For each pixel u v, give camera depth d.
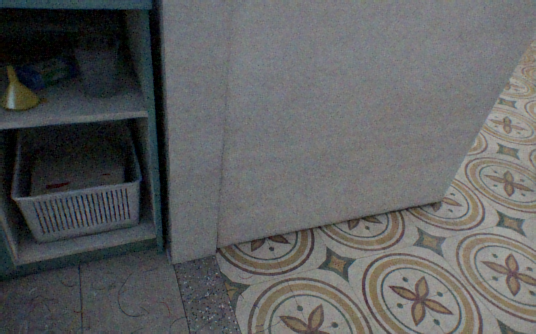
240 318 1.248
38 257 1.222
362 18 1.048
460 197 1.807
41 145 1.417
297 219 1.484
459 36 1.202
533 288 1.472
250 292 1.319
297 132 1.213
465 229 1.658
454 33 1.188
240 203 1.322
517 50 1.325
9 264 1.171
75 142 1.377
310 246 1.494
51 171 1.261
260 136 1.172
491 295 1.426
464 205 1.769
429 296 1.391
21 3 0.780
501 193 1.860
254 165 1.236
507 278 1.492
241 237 1.434
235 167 1.214
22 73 1.033
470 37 1.220
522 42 1.310
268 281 1.358
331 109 1.204
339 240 1.533
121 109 1.028
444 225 1.661
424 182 1.618
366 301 1.346
